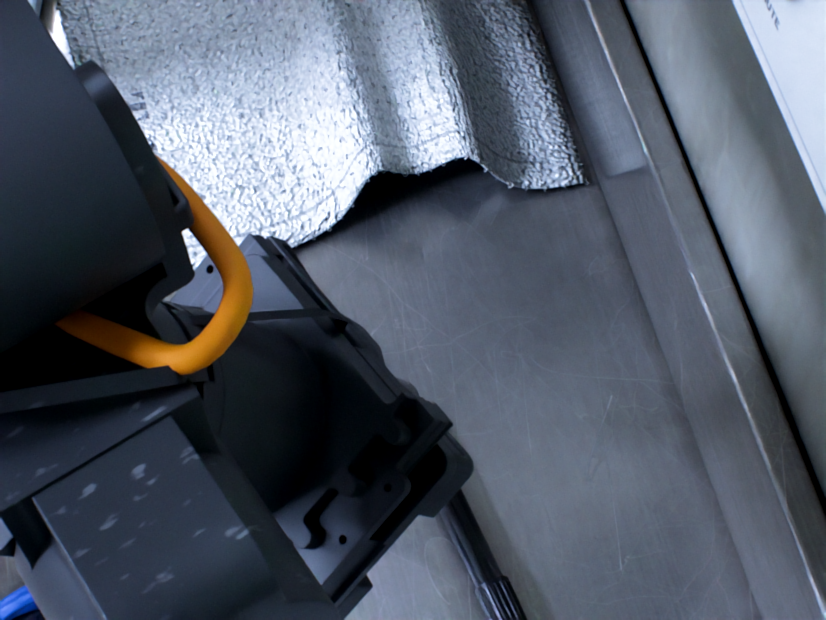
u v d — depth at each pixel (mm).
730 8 661
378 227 848
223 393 461
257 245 527
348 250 843
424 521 783
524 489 789
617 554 775
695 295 737
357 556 501
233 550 374
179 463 385
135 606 369
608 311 828
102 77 379
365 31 872
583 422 803
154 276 409
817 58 421
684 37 726
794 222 650
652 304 812
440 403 808
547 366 815
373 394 491
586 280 835
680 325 773
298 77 872
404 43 865
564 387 811
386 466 491
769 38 450
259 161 858
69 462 386
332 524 498
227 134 865
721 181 725
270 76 879
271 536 403
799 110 442
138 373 387
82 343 401
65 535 378
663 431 801
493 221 849
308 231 842
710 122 720
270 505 497
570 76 859
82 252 368
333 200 843
